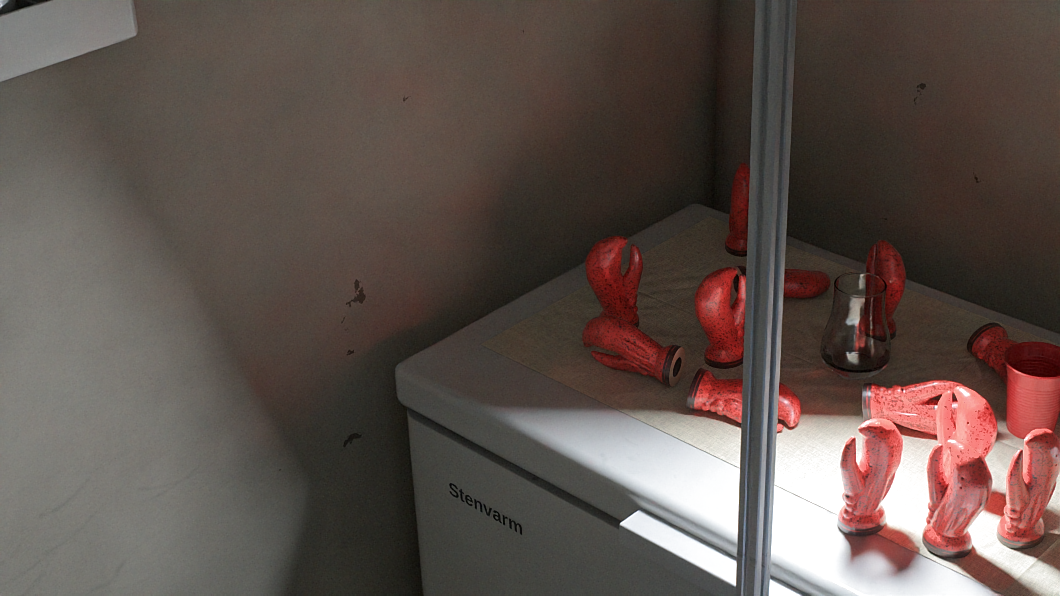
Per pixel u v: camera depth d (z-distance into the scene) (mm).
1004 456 1620
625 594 1682
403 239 1845
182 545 1747
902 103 1996
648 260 2003
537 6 1883
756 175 1103
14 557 1587
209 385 1701
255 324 1721
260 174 1659
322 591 1939
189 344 1663
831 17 2021
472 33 1819
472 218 1920
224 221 1645
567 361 1805
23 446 1552
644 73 2072
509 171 1941
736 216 1967
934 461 1470
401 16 1732
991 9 1860
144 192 1560
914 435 1657
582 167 2041
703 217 2101
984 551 1493
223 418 1731
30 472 1568
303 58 1651
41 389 1546
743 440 1214
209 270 1651
